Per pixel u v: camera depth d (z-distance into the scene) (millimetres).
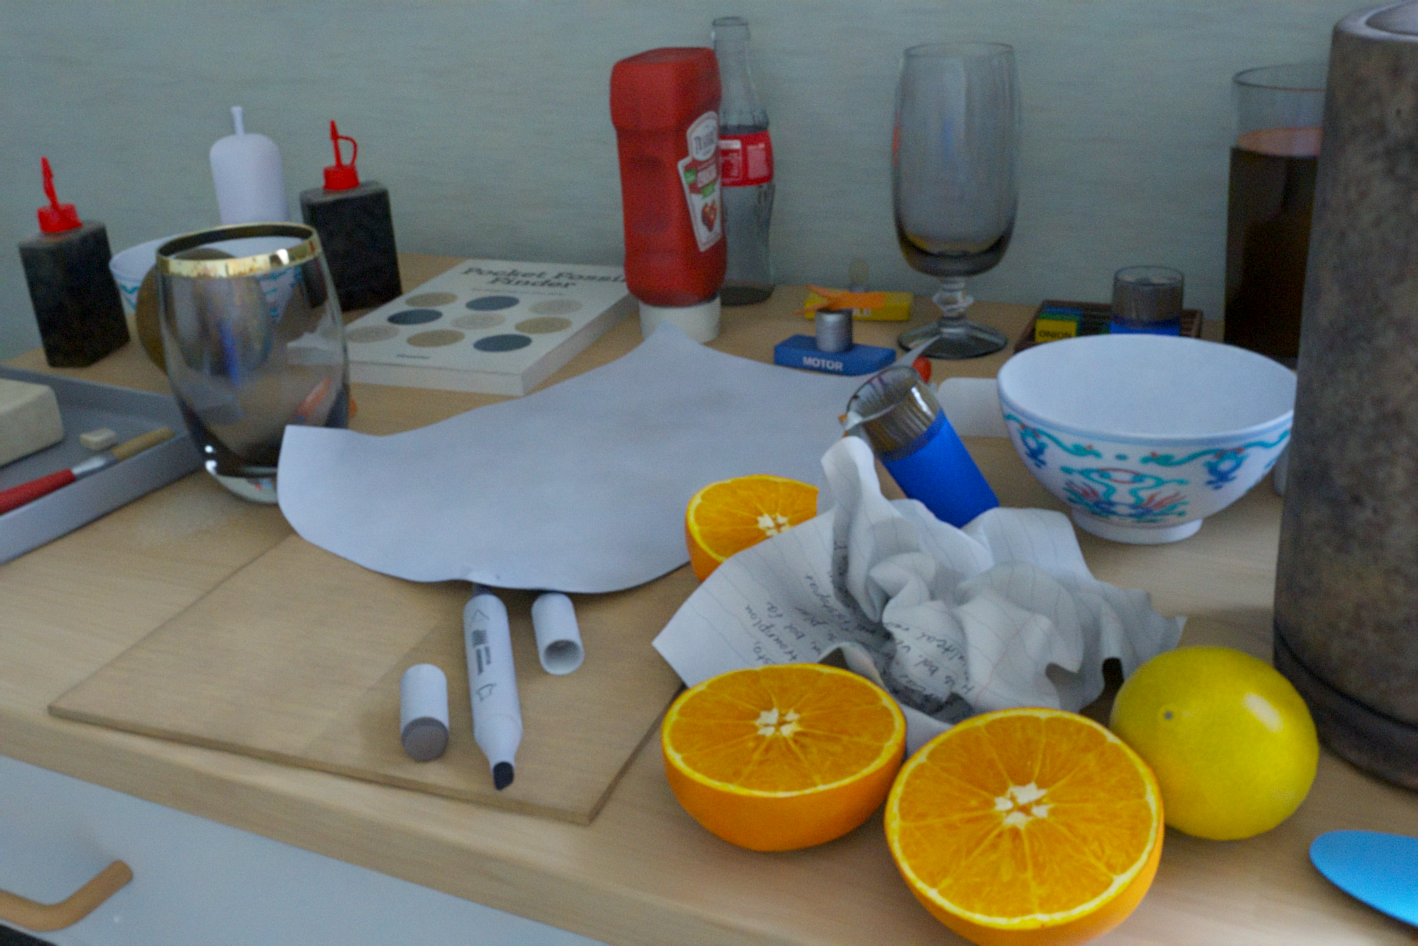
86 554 613
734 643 489
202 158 1161
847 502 500
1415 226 363
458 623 532
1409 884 379
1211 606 525
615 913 402
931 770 386
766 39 911
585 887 403
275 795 450
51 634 549
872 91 894
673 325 829
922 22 864
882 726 407
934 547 511
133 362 858
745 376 780
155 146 1179
